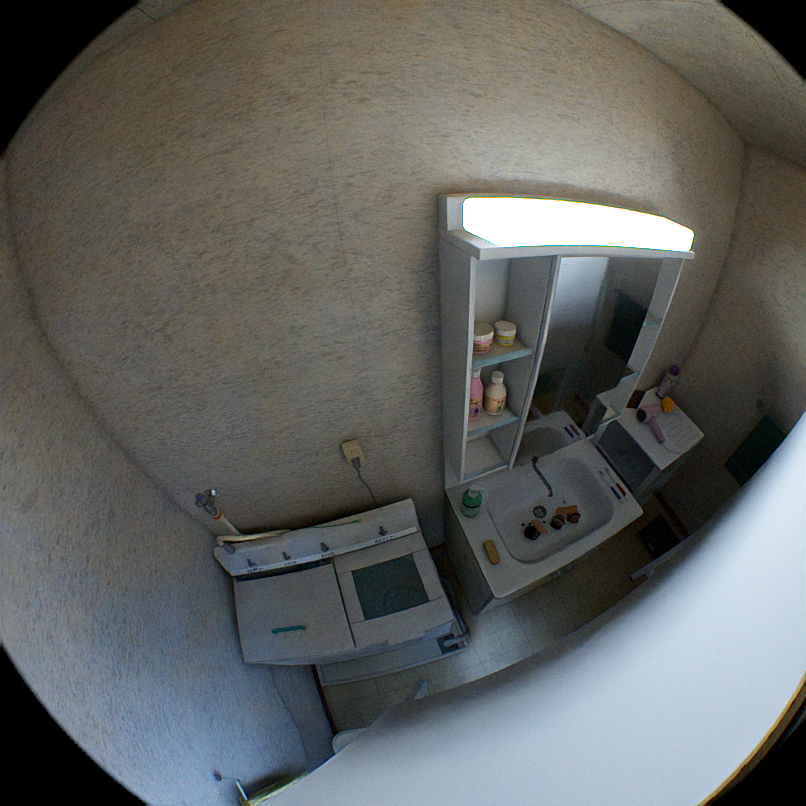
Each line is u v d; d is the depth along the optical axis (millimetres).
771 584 112
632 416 1301
